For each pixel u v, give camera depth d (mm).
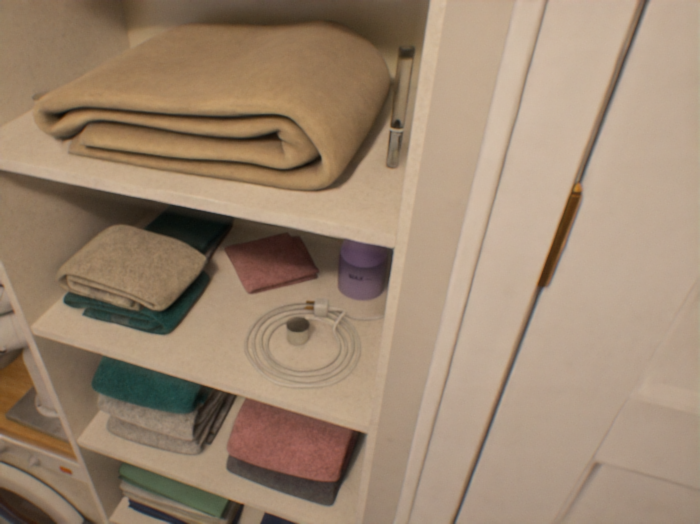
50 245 1002
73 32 941
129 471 1352
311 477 1043
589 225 451
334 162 644
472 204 450
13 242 917
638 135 399
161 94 684
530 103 397
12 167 764
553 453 619
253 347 944
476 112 429
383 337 702
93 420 1254
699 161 395
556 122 398
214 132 682
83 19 956
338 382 891
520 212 448
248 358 927
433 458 673
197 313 1020
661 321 478
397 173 716
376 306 1028
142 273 957
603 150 413
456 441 640
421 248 520
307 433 1070
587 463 610
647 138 398
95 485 1331
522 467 651
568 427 588
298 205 660
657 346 495
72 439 1210
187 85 715
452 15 395
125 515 1438
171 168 718
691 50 359
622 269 463
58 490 1577
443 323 534
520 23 362
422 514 753
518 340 544
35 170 751
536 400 582
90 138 732
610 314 492
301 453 1053
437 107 437
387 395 659
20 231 926
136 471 1353
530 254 467
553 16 361
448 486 696
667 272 451
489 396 580
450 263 519
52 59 910
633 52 371
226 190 688
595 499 655
